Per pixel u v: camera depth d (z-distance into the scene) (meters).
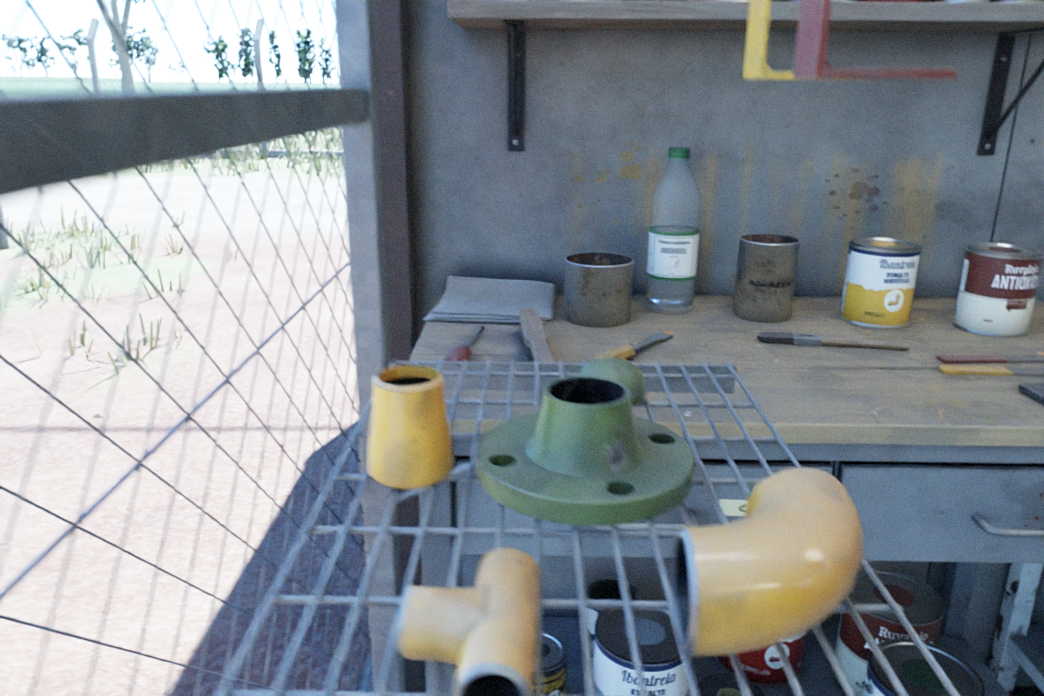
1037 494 0.988
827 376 1.080
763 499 0.441
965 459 0.979
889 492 0.990
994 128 1.377
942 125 1.398
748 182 1.433
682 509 0.530
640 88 1.387
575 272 1.277
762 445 0.977
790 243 1.345
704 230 1.461
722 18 1.128
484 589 0.390
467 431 0.937
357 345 0.801
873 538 1.010
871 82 1.378
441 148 1.423
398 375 0.574
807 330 1.282
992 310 1.247
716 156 1.420
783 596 0.371
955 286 1.486
